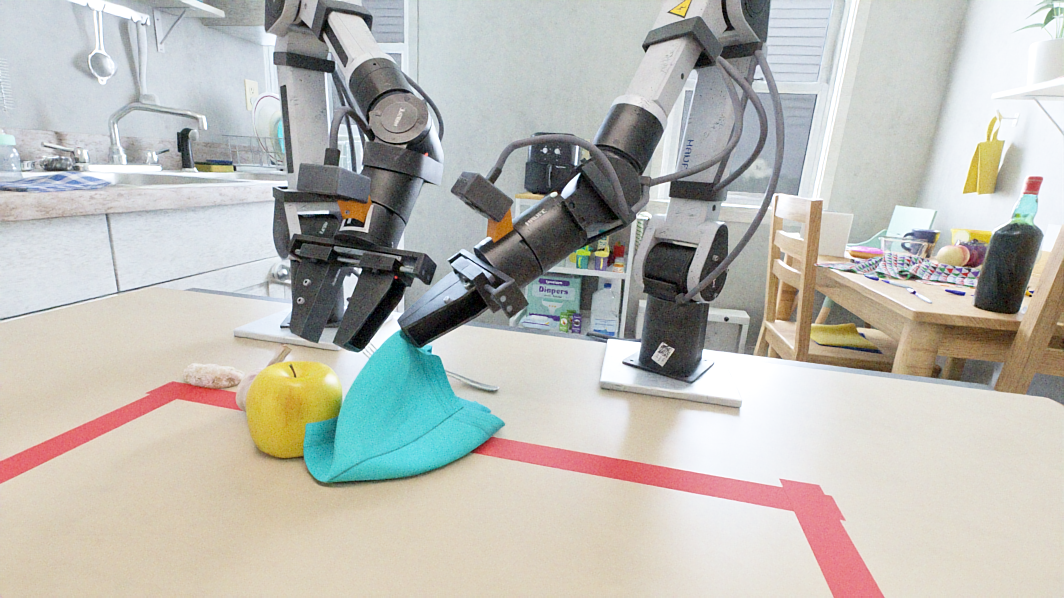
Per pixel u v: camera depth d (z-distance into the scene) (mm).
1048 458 488
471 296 463
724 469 437
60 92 1343
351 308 443
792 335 1859
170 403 493
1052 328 977
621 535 350
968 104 2209
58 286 837
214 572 300
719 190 550
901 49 2392
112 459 401
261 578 298
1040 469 468
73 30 1357
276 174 1764
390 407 424
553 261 463
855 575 327
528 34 2713
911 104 2437
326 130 672
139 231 965
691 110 581
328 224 688
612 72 2674
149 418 464
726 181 533
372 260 448
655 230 611
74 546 313
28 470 382
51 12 1303
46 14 1293
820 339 1801
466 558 322
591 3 2615
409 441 421
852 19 2402
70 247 849
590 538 346
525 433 477
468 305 459
